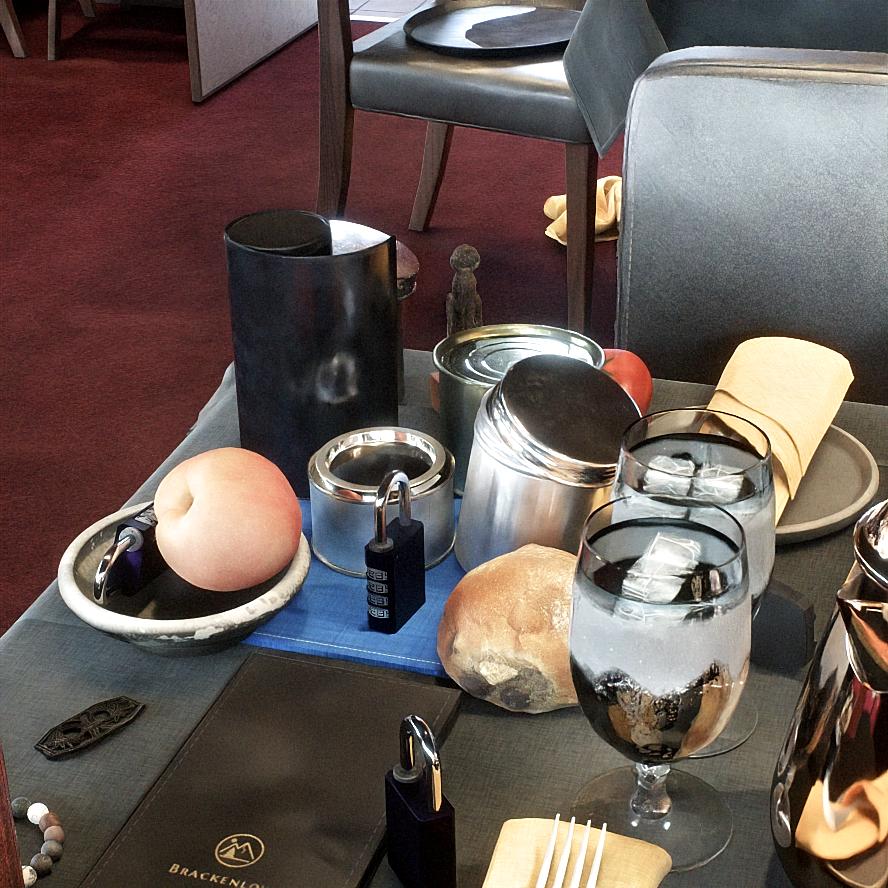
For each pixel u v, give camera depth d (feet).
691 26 8.425
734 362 4.044
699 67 4.443
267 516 3.149
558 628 3.067
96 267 11.334
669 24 8.451
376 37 10.208
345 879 2.697
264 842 2.773
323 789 2.882
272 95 14.389
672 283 4.602
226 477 3.151
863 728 2.414
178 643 3.136
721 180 4.479
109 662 3.273
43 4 16.995
